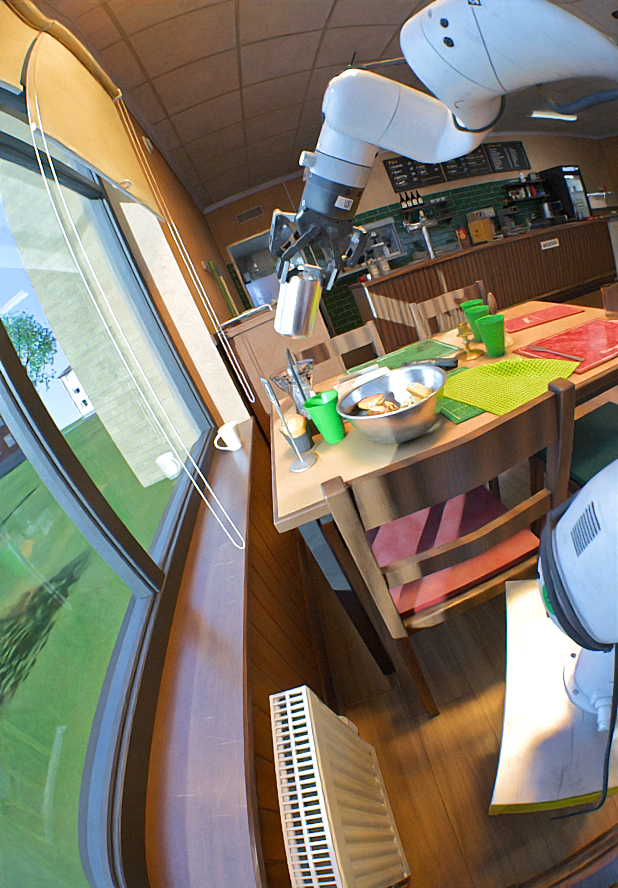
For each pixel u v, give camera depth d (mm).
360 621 813
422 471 423
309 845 261
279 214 387
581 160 4506
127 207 1232
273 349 1712
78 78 530
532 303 1212
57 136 409
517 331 989
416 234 4965
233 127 2374
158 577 708
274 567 1054
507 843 375
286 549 1320
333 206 369
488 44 81
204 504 1105
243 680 498
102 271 2476
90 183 1024
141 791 327
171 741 418
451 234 5022
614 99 61
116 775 322
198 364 1586
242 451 1381
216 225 4503
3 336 466
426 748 713
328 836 270
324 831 282
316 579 1451
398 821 552
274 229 402
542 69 80
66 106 459
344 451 749
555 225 3139
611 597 130
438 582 686
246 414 1724
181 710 470
